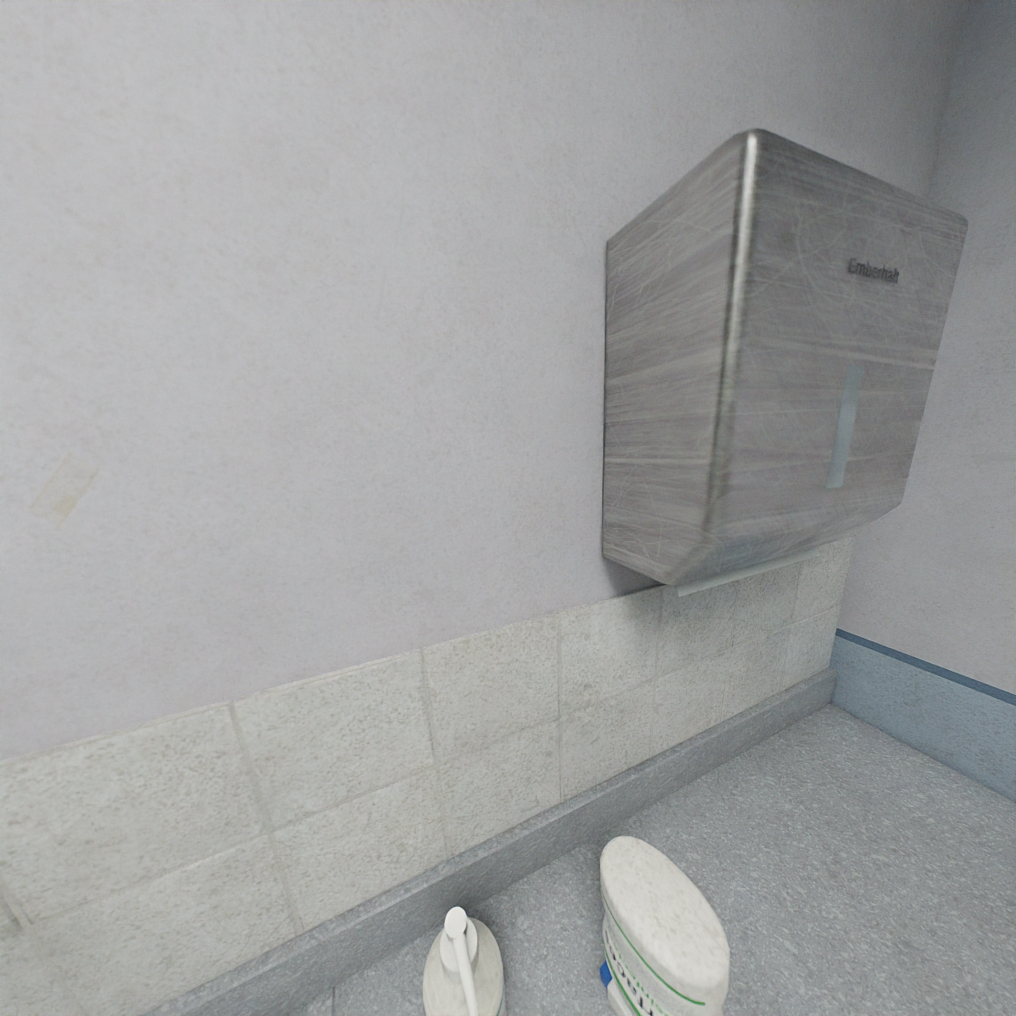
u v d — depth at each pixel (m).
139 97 0.185
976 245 0.436
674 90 0.298
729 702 0.528
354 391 0.253
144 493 0.219
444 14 0.227
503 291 0.278
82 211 0.185
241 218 0.210
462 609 0.325
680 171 0.316
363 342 0.248
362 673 0.292
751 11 0.310
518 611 0.351
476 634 0.334
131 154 0.188
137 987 0.275
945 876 0.394
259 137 0.205
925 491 0.507
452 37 0.231
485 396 0.291
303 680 0.281
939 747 0.532
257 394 0.231
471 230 0.260
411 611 0.306
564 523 0.349
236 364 0.224
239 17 0.192
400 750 0.322
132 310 0.200
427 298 0.258
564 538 0.353
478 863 0.378
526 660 0.357
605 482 0.343
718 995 0.216
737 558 0.290
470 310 0.272
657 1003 0.237
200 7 0.186
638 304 0.272
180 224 0.200
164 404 0.214
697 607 0.449
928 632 0.525
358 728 0.301
